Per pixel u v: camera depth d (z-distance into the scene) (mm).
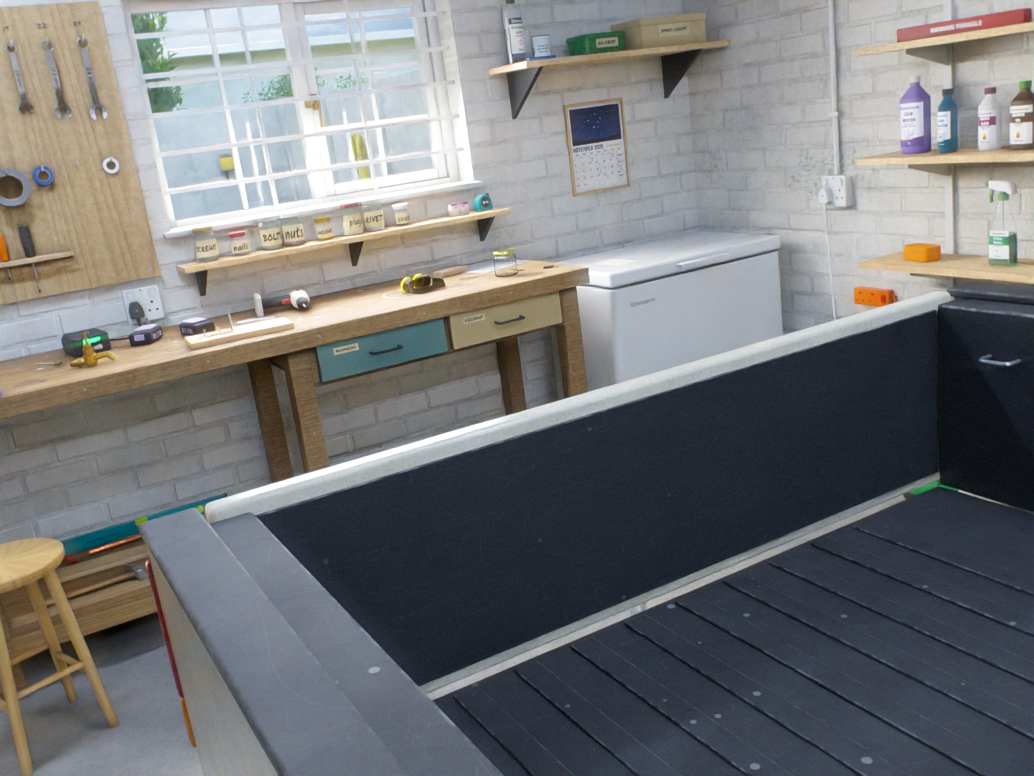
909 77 3279
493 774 743
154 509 3584
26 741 2528
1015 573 1683
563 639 2841
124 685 2909
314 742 781
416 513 1479
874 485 1982
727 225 4414
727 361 1740
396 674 896
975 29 3020
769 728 1375
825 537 1904
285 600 1071
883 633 1568
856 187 3740
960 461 2021
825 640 1570
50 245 3246
